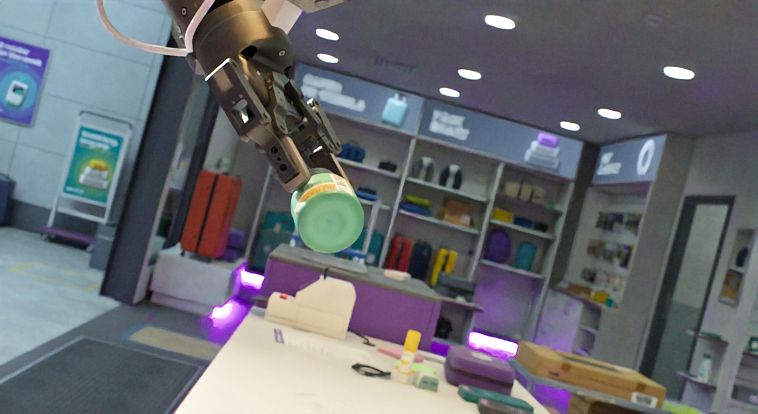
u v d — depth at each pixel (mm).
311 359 1631
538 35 6121
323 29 8049
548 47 6392
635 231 9190
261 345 1635
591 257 10438
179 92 6843
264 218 10740
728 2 4414
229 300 7754
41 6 9543
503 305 10883
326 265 2031
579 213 10944
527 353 4743
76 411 3905
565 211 10468
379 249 10490
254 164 10752
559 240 10466
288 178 639
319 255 2412
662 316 8209
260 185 10756
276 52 705
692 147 8409
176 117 6843
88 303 6448
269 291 2116
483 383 1744
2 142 9529
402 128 10391
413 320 2133
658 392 4532
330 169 707
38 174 9548
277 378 1395
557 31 5875
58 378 4340
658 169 8395
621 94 7344
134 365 4998
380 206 10382
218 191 7261
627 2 4853
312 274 2121
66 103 9559
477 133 10433
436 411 1472
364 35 7808
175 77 6841
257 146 653
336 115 10334
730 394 6713
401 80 9804
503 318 10884
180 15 714
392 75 9625
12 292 6104
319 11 7307
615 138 9793
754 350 6765
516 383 2014
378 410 1363
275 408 1206
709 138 8102
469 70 8114
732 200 7274
